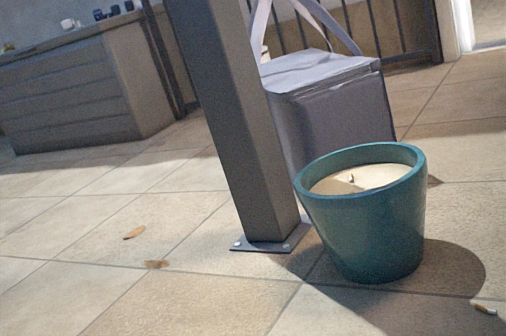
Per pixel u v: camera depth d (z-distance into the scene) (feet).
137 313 3.346
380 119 3.955
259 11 4.263
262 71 4.858
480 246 2.914
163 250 4.113
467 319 2.419
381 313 2.638
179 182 5.587
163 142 7.524
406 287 2.772
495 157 3.886
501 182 3.511
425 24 7.041
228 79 3.206
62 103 8.638
